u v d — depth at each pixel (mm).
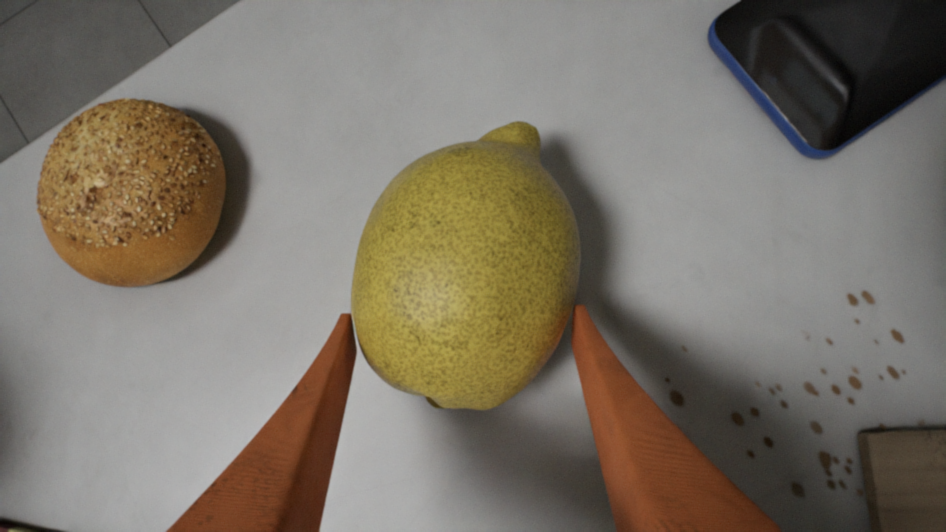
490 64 266
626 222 249
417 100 265
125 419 248
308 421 157
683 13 264
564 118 259
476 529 231
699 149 253
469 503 233
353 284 198
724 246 245
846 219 244
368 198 258
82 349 254
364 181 260
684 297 242
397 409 241
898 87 243
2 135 1107
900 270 239
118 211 227
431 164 193
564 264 191
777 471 228
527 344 186
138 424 247
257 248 257
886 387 231
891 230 242
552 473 233
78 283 260
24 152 273
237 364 249
